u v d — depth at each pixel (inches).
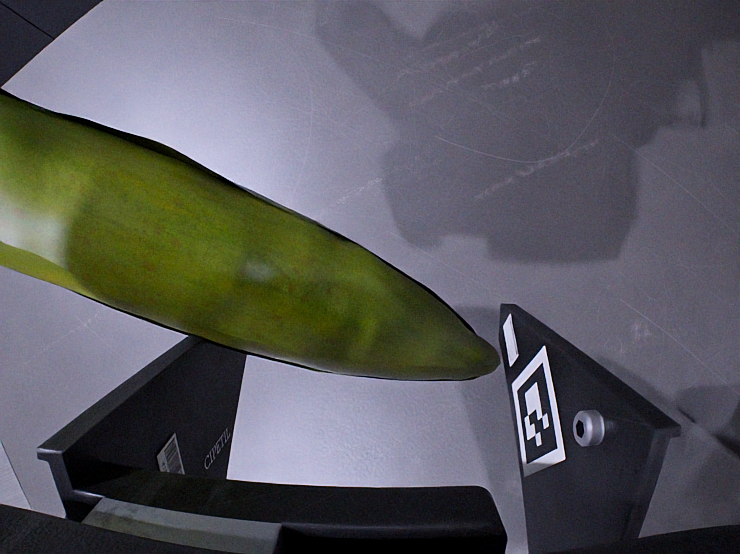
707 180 7.66
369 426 8.82
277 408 9.11
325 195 8.91
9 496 10.57
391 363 3.80
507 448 8.41
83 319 9.87
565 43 8.10
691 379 7.78
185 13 9.40
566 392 2.81
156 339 9.53
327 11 8.86
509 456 8.40
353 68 8.79
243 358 4.44
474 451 8.51
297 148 8.98
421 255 8.64
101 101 9.78
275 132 9.05
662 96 7.78
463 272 8.52
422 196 8.62
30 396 10.26
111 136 2.73
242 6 9.17
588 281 8.14
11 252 2.32
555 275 8.25
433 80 8.55
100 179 2.41
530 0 8.18
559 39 8.12
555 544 2.69
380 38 8.70
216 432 3.56
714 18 7.52
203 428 3.27
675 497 7.81
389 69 8.68
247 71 9.15
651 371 7.94
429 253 8.61
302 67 8.96
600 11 7.94
